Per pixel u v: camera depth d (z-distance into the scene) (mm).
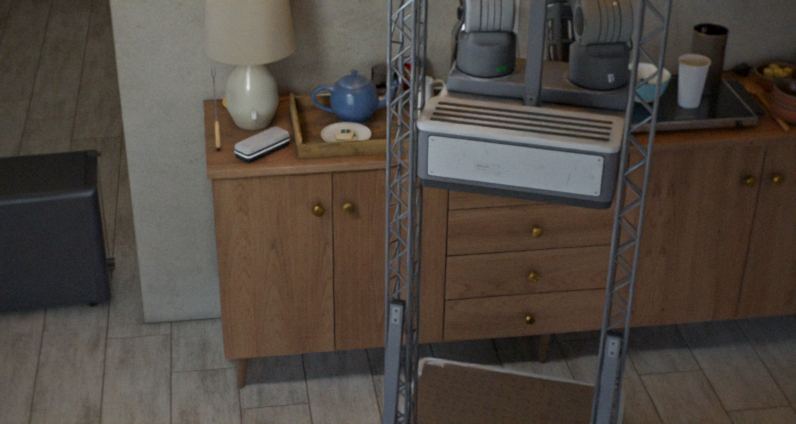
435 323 3779
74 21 6385
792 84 3729
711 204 3703
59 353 4019
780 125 3666
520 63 3115
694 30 3688
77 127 5376
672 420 3763
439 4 3739
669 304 3870
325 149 3460
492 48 2998
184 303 4143
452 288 3723
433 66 3838
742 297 3897
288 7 3464
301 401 3825
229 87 3560
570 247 3712
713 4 3868
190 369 3954
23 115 5469
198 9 3640
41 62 5949
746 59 3982
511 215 3623
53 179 4047
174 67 3719
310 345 3754
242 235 3528
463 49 3032
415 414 3321
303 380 3912
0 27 6310
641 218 2768
